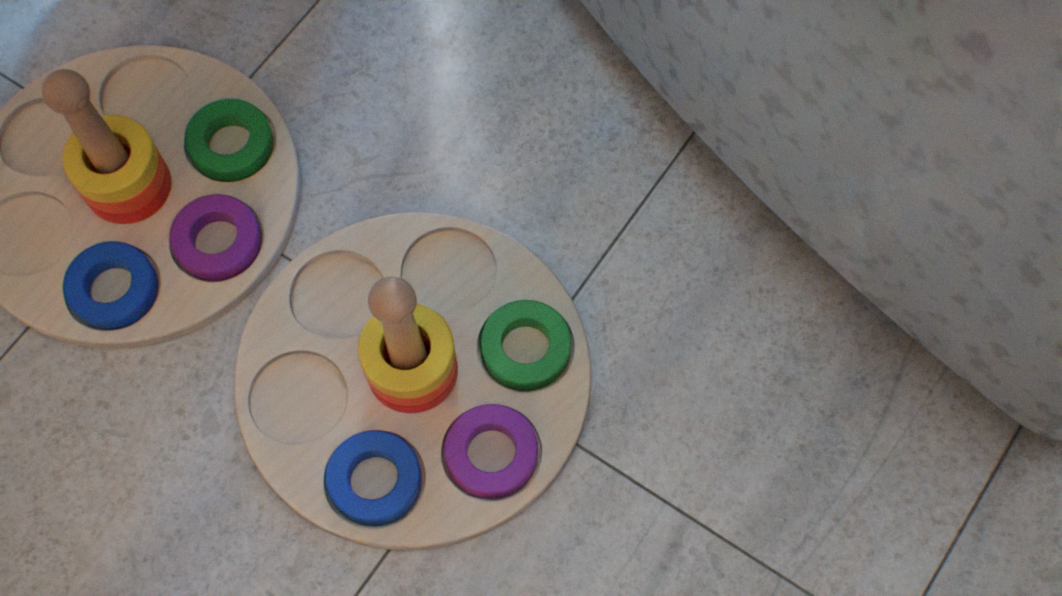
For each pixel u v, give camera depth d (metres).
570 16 0.965
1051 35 0.542
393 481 0.829
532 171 0.918
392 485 0.828
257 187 0.900
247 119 0.907
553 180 0.915
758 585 0.810
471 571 0.814
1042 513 0.826
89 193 0.846
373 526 0.818
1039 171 0.611
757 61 0.749
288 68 0.950
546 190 0.912
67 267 0.878
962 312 0.757
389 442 0.820
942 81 0.620
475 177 0.916
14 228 0.895
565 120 0.933
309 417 0.844
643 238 0.898
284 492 0.820
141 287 0.860
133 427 0.849
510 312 0.853
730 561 0.815
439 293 0.876
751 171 0.847
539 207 0.907
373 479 0.829
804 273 0.888
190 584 0.812
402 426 0.836
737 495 0.831
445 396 0.836
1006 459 0.839
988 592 0.808
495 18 0.965
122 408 0.854
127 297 0.858
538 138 0.927
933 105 0.639
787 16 0.691
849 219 0.783
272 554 0.818
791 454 0.841
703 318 0.876
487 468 0.832
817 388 0.857
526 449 0.819
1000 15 0.557
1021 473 0.835
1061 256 0.646
